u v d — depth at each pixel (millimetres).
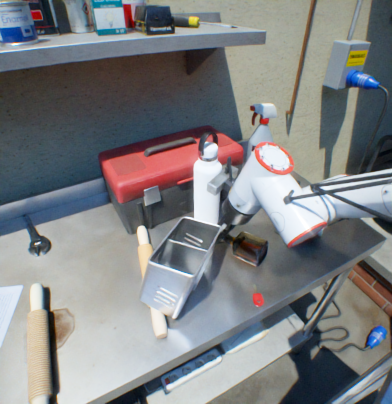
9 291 608
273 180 470
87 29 617
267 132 929
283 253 709
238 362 1090
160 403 972
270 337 1172
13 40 473
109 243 733
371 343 1306
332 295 948
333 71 1124
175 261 587
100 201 874
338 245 730
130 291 618
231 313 577
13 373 473
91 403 451
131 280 641
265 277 651
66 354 504
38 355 464
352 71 1104
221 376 1048
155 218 769
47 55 479
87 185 865
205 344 534
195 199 736
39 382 434
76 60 506
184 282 472
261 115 902
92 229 774
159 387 1001
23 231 763
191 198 798
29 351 472
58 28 594
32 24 488
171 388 985
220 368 1072
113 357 502
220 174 595
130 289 622
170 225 790
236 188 547
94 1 528
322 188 477
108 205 858
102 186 894
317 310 1041
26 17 471
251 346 1142
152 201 715
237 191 545
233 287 629
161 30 568
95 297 603
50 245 723
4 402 437
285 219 448
